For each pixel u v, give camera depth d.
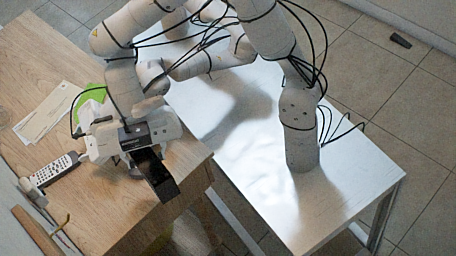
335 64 2.513
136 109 1.000
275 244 1.982
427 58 2.454
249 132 1.464
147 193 1.283
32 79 1.611
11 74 1.644
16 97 1.572
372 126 2.255
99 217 1.259
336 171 1.344
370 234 1.671
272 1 0.969
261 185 1.352
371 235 1.668
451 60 2.425
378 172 1.323
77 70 1.603
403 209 1.987
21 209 0.563
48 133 1.456
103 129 1.061
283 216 1.287
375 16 2.668
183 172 1.307
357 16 2.706
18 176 1.376
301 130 1.180
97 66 1.599
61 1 3.195
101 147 1.073
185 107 1.556
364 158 1.356
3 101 1.570
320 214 1.275
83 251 1.206
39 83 1.594
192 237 1.858
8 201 0.632
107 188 1.310
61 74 1.603
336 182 1.324
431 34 2.443
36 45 1.717
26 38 1.751
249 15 0.970
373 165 1.338
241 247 1.995
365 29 2.636
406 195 2.023
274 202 1.315
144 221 1.288
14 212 0.562
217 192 2.165
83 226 1.249
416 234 1.913
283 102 1.124
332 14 2.741
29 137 1.453
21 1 3.281
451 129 2.181
